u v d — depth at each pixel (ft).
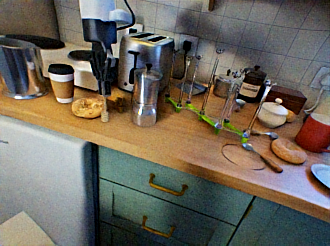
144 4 2.939
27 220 1.555
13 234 1.483
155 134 1.757
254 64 2.909
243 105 2.629
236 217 1.803
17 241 1.451
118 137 1.634
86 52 2.621
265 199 1.621
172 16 2.910
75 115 1.809
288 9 2.534
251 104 2.772
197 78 3.226
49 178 2.058
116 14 1.326
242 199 1.687
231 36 2.823
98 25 1.389
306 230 1.683
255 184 1.441
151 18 3.000
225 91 2.712
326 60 2.676
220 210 1.818
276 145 1.800
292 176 1.581
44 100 1.943
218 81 2.708
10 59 1.739
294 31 2.614
